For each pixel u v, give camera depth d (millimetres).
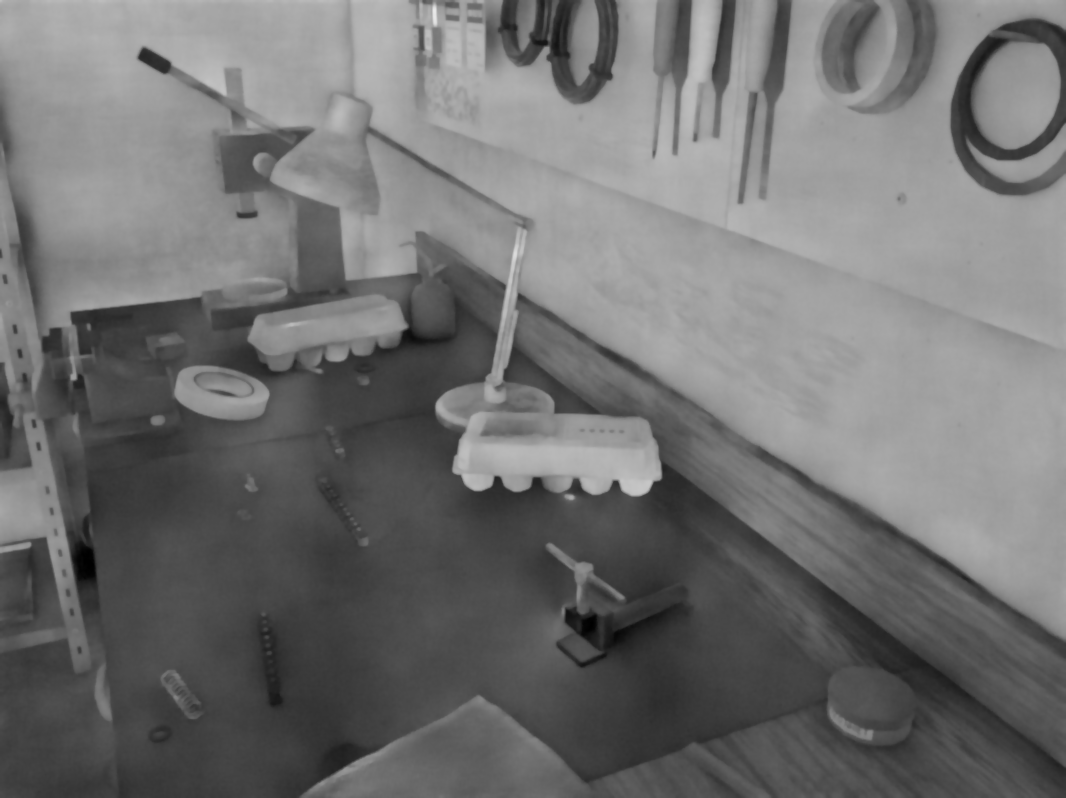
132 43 2246
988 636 844
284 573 1047
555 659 916
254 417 1405
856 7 832
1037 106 725
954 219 809
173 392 1406
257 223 2500
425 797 748
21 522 2513
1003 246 770
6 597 2248
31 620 2199
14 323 1926
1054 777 783
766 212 1027
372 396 1497
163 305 1912
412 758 794
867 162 887
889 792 768
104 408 1356
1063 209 718
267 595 1009
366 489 1222
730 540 1115
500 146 1627
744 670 903
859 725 811
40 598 2278
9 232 2260
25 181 2253
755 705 860
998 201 768
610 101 1282
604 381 1418
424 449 1328
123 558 1072
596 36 1289
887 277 886
